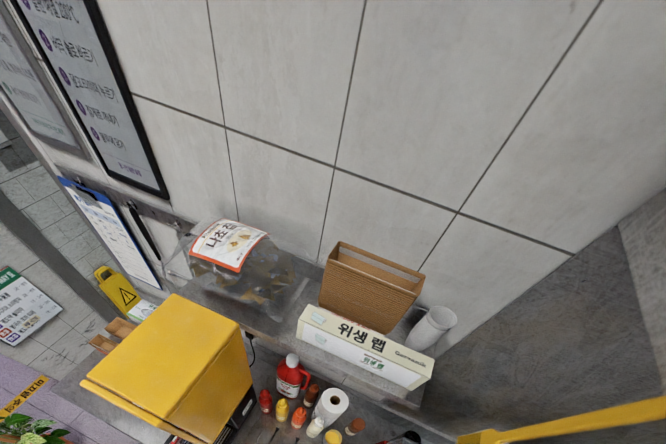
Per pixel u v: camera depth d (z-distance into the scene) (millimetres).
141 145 445
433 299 445
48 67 397
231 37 283
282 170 378
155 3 288
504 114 242
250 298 443
